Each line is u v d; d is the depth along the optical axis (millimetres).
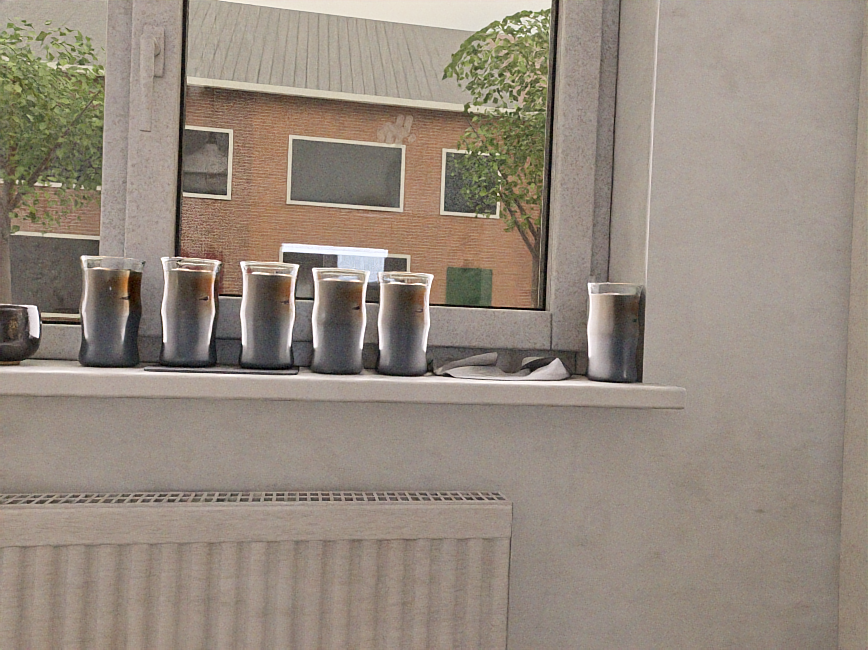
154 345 1056
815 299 1104
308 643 882
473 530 917
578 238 1149
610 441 1046
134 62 1027
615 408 1047
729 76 1075
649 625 1059
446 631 913
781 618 1098
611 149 1181
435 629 915
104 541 838
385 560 903
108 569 840
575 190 1148
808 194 1101
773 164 1090
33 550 830
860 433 1082
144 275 1032
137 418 929
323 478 973
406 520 901
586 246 1152
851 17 1111
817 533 1108
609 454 1046
